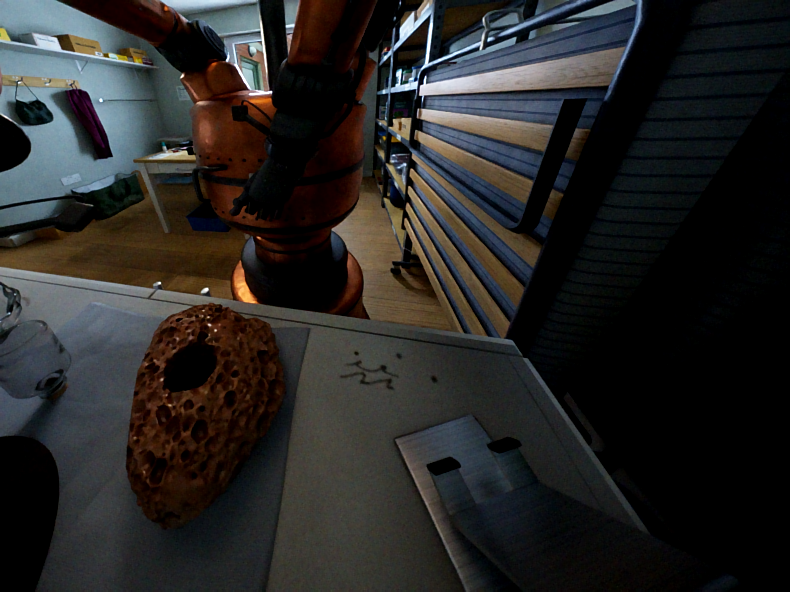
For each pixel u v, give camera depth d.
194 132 0.457
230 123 0.390
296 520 0.151
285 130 0.254
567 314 0.323
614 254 0.278
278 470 0.171
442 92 0.645
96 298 0.341
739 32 0.188
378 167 2.713
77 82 2.072
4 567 0.130
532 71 0.332
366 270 1.263
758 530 0.357
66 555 0.143
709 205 0.290
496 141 0.440
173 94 2.878
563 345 0.345
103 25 2.311
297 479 0.167
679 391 0.336
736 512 0.377
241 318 0.249
